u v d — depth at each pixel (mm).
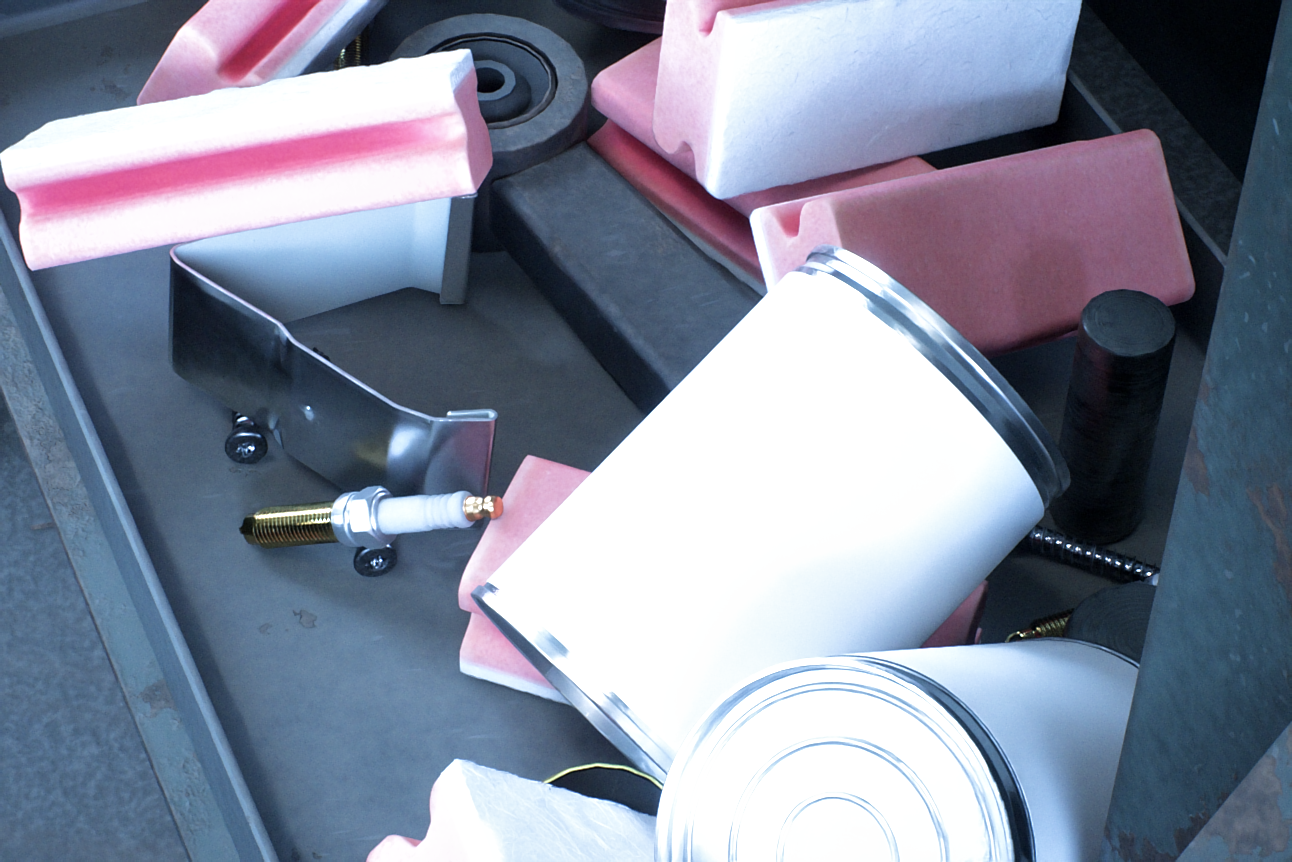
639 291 786
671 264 793
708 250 836
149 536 764
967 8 801
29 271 832
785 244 741
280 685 731
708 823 590
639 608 622
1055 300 766
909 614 639
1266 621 462
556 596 629
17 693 910
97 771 890
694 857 592
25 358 812
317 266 800
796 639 625
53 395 781
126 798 883
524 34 840
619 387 804
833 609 627
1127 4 1123
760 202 810
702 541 624
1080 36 1139
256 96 776
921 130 816
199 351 775
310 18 818
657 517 629
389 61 830
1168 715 506
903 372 630
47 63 895
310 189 759
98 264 834
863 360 632
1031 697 593
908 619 640
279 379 757
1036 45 824
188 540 763
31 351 801
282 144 762
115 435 788
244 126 754
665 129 798
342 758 716
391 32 908
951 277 746
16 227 844
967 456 632
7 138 871
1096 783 590
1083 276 773
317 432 758
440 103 750
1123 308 726
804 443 628
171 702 730
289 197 760
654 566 625
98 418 793
